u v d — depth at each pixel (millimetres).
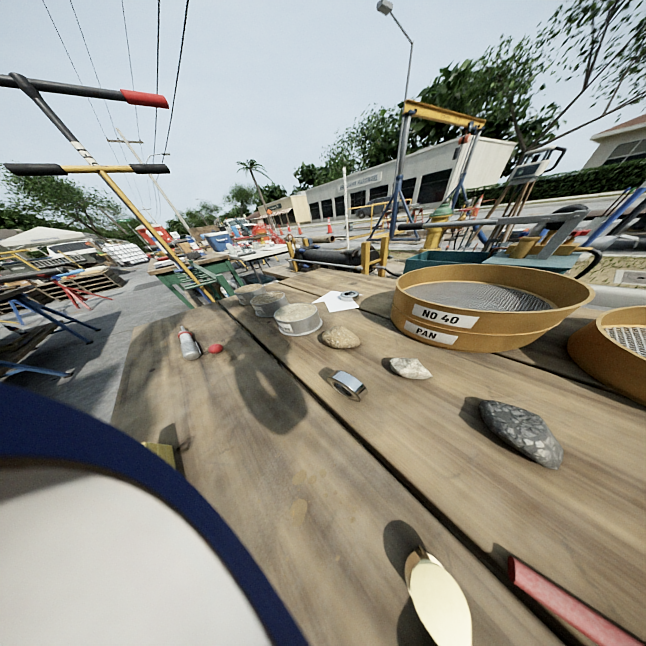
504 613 86
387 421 170
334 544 111
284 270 1470
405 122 3016
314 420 181
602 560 95
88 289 4212
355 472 140
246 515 128
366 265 836
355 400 183
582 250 499
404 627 87
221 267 1591
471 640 82
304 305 335
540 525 107
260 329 354
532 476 125
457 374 204
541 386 179
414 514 117
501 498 118
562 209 474
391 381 208
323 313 377
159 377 271
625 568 92
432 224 661
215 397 223
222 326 388
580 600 86
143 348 353
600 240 1947
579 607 82
